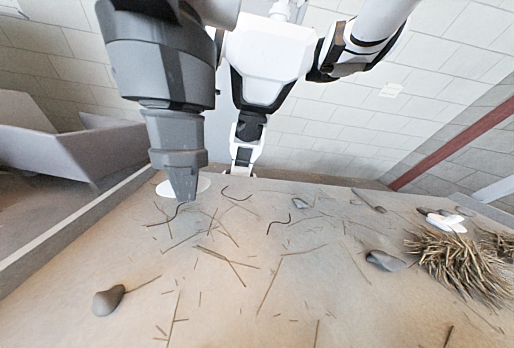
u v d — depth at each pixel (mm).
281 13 378
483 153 1454
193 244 249
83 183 1299
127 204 309
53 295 167
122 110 1636
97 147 928
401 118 1705
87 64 1341
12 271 161
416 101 1572
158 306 172
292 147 1991
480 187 1434
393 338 177
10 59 1314
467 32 1194
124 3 80
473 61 1328
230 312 177
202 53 111
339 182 2159
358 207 433
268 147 1991
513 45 1251
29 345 135
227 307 181
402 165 2123
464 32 1194
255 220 322
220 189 411
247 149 708
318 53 452
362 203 457
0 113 1036
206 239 261
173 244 244
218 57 295
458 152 1617
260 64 426
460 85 1465
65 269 191
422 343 177
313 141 1924
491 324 207
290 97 1542
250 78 463
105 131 953
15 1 1074
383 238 331
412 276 256
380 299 215
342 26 259
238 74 464
